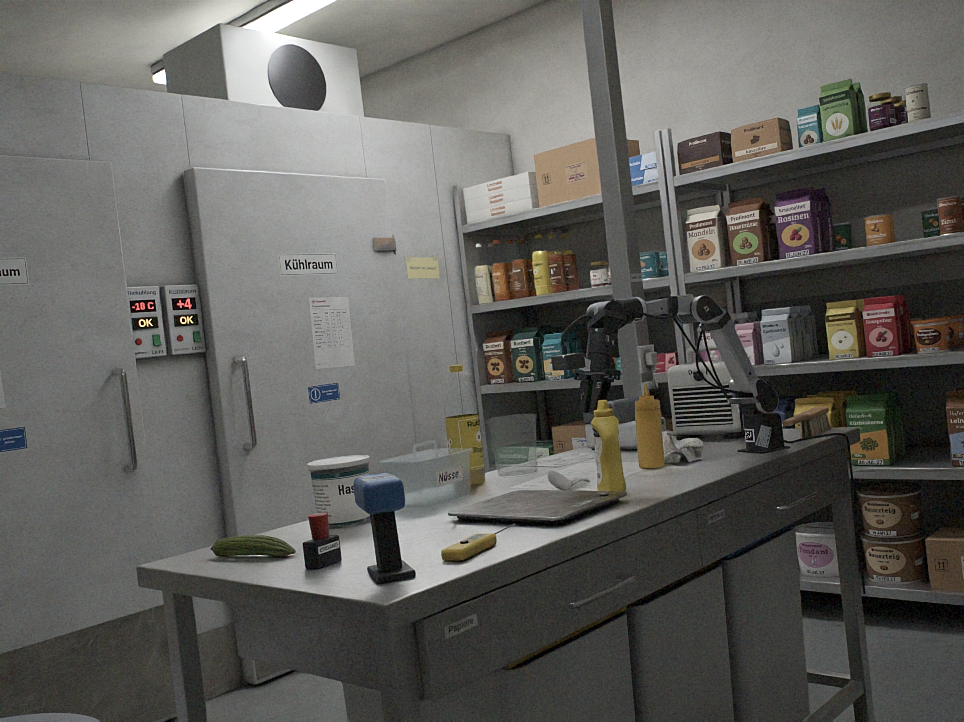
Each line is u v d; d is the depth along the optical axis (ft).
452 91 17.709
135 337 11.394
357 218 13.835
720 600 7.550
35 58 16.012
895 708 9.368
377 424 13.838
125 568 10.934
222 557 5.842
